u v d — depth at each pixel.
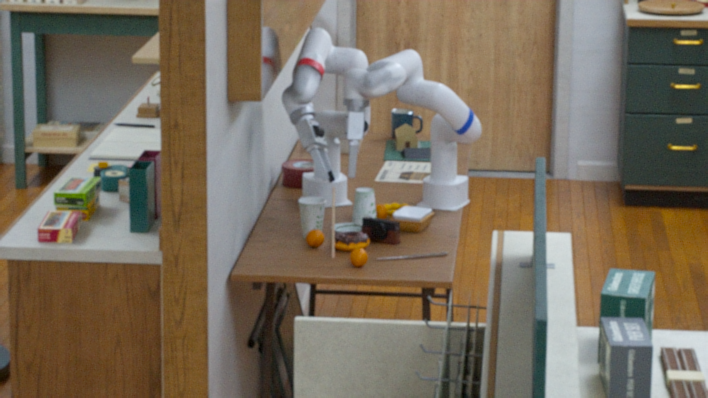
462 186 6.318
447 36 9.909
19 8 9.374
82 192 5.552
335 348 3.834
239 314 5.924
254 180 6.165
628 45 9.215
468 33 9.897
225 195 5.568
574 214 9.279
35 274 5.344
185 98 5.129
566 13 9.718
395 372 3.835
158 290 5.326
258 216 6.286
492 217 9.213
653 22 9.143
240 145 5.835
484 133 10.008
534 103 9.952
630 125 9.282
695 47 9.173
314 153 5.957
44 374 5.409
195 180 5.179
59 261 5.330
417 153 6.948
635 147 9.304
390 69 5.948
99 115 10.039
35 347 5.393
